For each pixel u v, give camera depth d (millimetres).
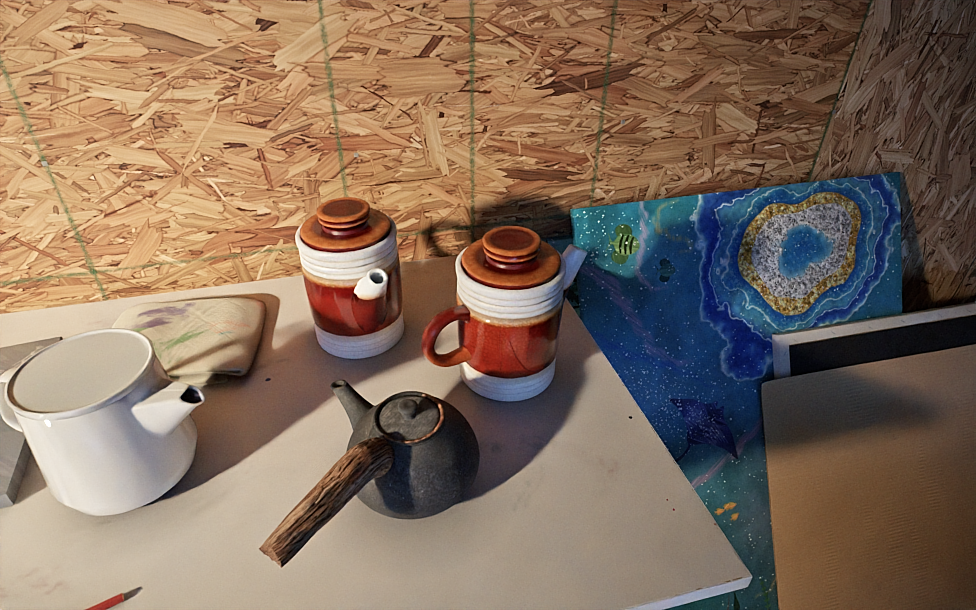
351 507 546
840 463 1101
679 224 1024
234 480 572
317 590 481
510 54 829
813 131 1027
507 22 803
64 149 761
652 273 1023
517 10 797
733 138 996
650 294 1027
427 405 532
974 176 1183
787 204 1064
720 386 1077
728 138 993
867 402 1104
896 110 1044
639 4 832
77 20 687
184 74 745
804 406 1078
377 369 706
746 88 948
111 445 485
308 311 805
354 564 500
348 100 812
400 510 500
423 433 505
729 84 936
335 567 497
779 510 1079
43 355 516
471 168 913
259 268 923
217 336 723
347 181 877
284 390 677
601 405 654
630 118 929
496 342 608
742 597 1140
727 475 1102
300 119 811
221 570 495
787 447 1076
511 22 804
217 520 535
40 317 797
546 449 603
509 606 469
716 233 1041
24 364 504
